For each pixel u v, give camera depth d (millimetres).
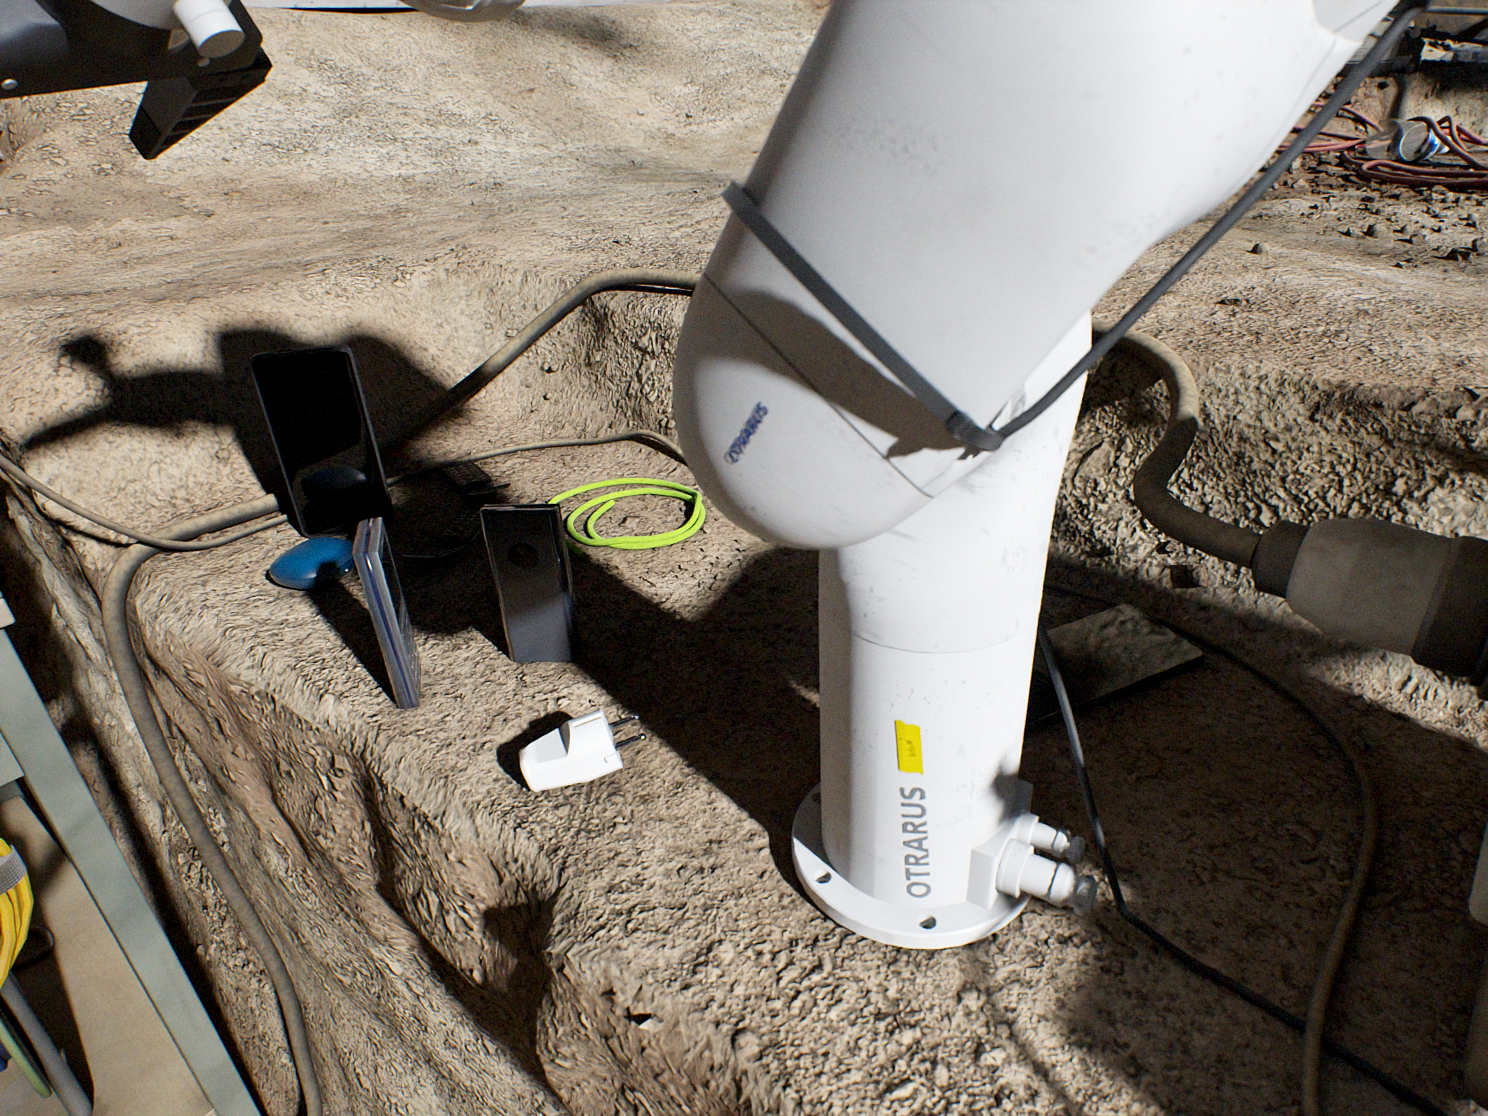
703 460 290
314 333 1018
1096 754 549
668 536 797
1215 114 191
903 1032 400
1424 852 477
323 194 1652
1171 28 179
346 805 643
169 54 394
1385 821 495
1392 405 574
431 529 836
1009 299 215
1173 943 434
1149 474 496
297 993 1052
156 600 748
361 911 720
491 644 671
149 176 1579
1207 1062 383
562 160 2038
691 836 502
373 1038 926
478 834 523
